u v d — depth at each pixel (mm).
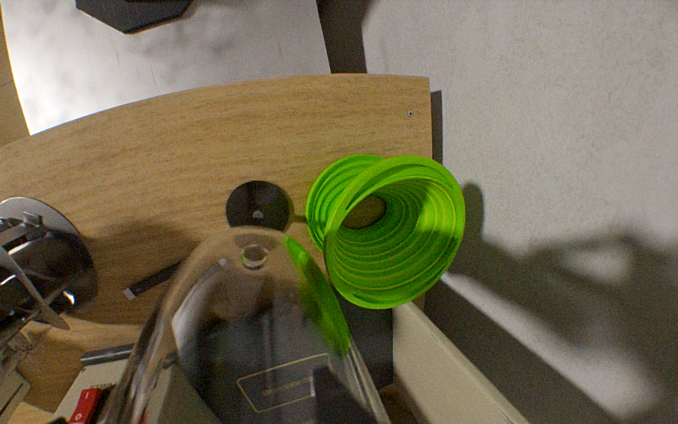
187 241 182
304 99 177
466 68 189
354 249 200
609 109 91
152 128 145
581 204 123
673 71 53
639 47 64
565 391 138
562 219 139
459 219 169
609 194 103
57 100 191
